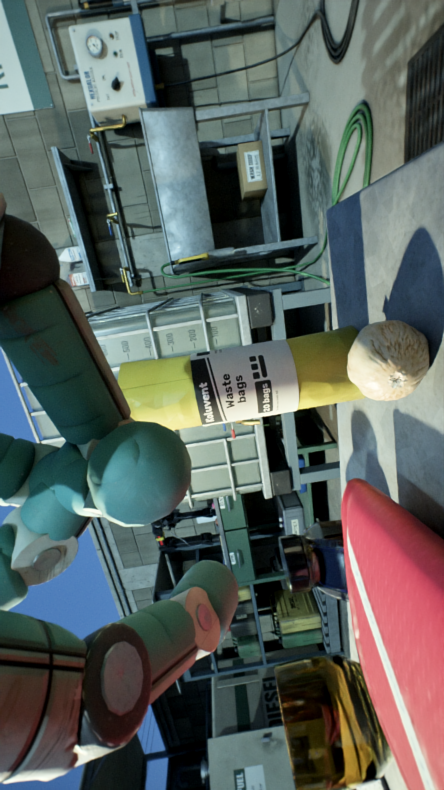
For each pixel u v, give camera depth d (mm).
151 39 2024
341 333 203
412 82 995
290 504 2698
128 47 1841
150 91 1902
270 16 2027
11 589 81
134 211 2356
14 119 2159
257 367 193
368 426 212
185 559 3363
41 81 2098
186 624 85
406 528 137
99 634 64
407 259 143
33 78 2092
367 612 164
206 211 1844
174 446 64
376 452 207
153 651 72
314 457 2941
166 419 197
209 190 2343
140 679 65
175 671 75
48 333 68
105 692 59
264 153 1904
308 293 1364
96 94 1895
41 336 68
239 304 1332
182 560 3365
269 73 2154
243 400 194
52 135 2190
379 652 157
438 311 129
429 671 116
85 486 81
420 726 131
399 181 139
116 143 2222
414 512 173
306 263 2118
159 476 60
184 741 4267
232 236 2444
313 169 1823
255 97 2188
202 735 4254
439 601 111
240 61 2126
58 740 52
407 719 139
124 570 3362
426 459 154
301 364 193
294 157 2105
